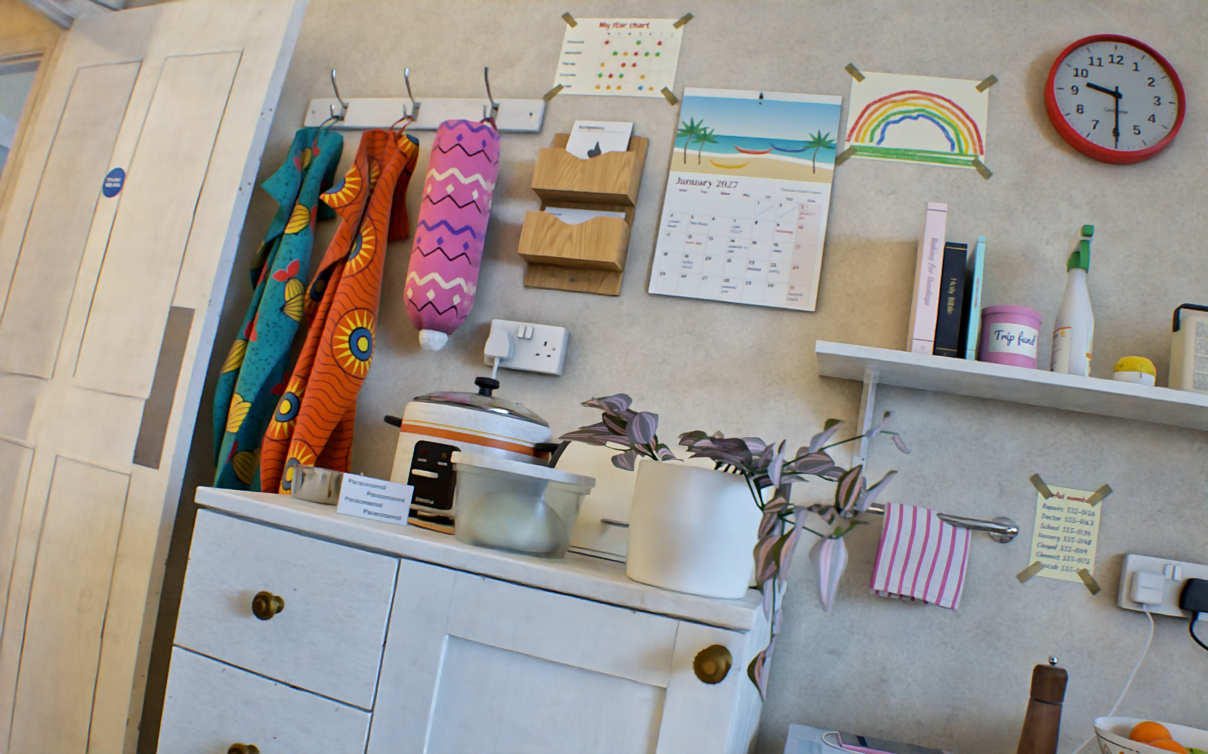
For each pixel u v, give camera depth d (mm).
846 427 1389
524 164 1633
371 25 1804
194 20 1758
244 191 1633
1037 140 1376
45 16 1898
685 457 1216
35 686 1577
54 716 1548
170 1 2018
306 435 1474
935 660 1290
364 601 926
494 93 1681
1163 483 1236
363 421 1635
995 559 1291
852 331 1412
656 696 832
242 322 1757
